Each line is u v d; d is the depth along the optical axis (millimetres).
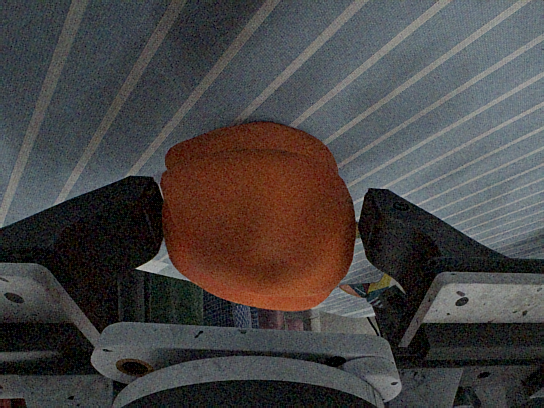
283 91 113
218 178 97
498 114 136
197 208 98
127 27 89
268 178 102
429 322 74
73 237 84
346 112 125
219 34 93
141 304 366
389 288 274
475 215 226
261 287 119
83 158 133
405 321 83
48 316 63
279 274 114
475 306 70
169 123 121
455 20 97
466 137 147
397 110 127
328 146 142
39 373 63
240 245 104
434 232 97
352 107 123
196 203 98
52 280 59
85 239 89
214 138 107
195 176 96
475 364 74
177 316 477
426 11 93
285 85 111
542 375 76
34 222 82
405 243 105
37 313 62
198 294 446
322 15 91
